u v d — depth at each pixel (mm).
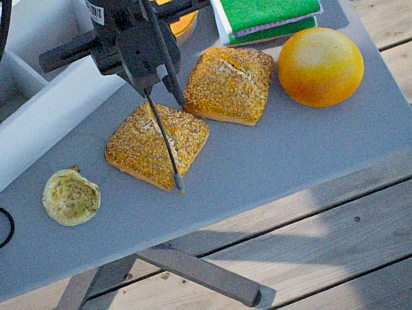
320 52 1003
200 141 1002
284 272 1733
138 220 983
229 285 1689
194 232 1778
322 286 1719
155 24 741
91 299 1724
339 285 1720
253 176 1002
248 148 1019
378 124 1027
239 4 1069
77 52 873
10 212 992
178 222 980
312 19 1078
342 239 1760
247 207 988
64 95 978
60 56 864
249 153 1016
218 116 1027
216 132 1030
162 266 1711
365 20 1996
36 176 1012
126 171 1005
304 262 1741
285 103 1044
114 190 1000
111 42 853
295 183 996
